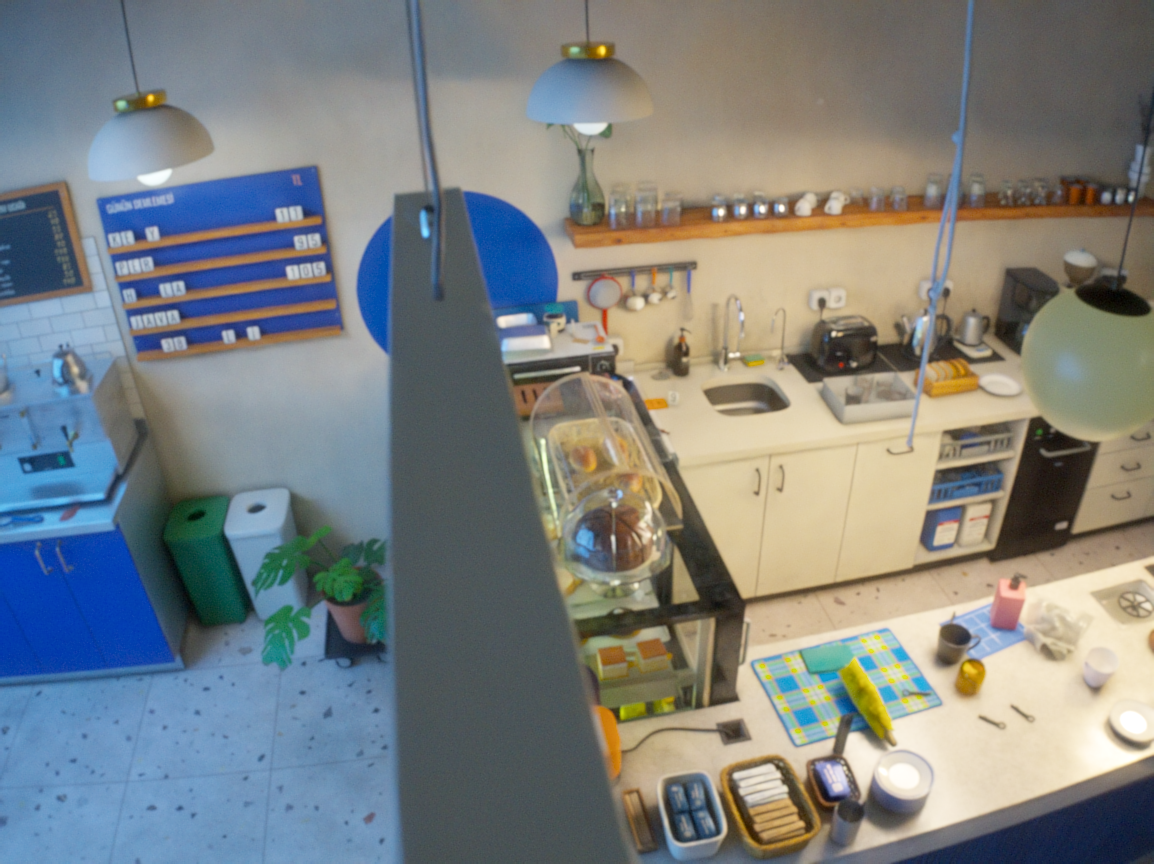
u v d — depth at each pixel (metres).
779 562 3.652
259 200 3.161
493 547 0.240
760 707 2.213
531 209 3.395
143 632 3.362
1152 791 2.170
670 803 1.932
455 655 0.205
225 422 3.625
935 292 1.021
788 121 3.380
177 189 3.073
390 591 0.226
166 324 3.303
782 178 3.506
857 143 3.477
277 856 2.795
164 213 3.109
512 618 0.215
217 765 3.135
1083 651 2.279
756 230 3.352
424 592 0.225
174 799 2.988
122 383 3.431
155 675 3.543
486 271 3.496
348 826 2.912
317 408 3.674
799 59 3.251
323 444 3.769
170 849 2.797
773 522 3.527
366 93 3.045
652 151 3.355
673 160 3.389
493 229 3.409
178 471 3.703
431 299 0.397
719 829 1.844
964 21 3.258
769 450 3.303
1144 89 3.537
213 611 3.767
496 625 0.213
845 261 3.758
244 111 2.990
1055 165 3.678
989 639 2.355
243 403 3.596
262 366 3.527
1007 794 1.905
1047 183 3.721
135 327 3.282
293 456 3.772
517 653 0.205
